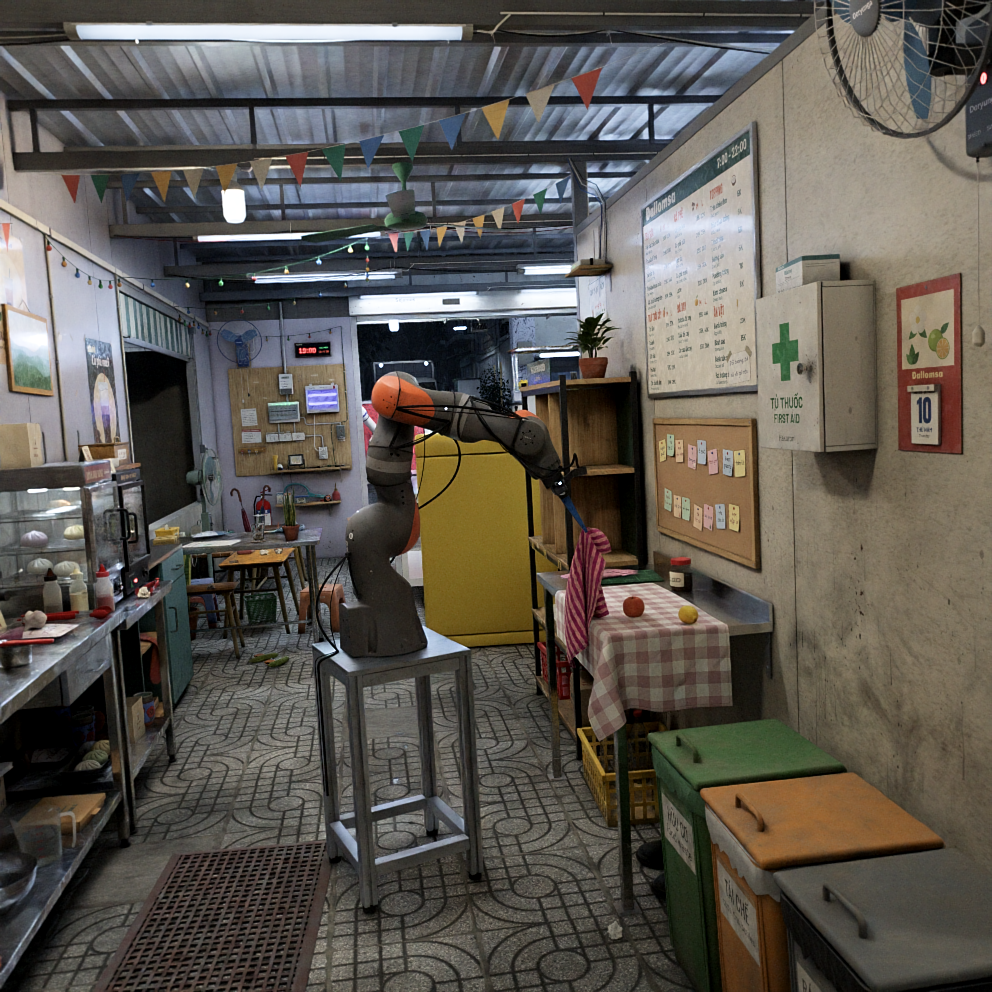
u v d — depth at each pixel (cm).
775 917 167.8
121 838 309.9
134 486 363.5
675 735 228.6
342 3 274.4
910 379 181.1
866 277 194.9
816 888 154.5
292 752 391.4
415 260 739.7
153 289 672.2
